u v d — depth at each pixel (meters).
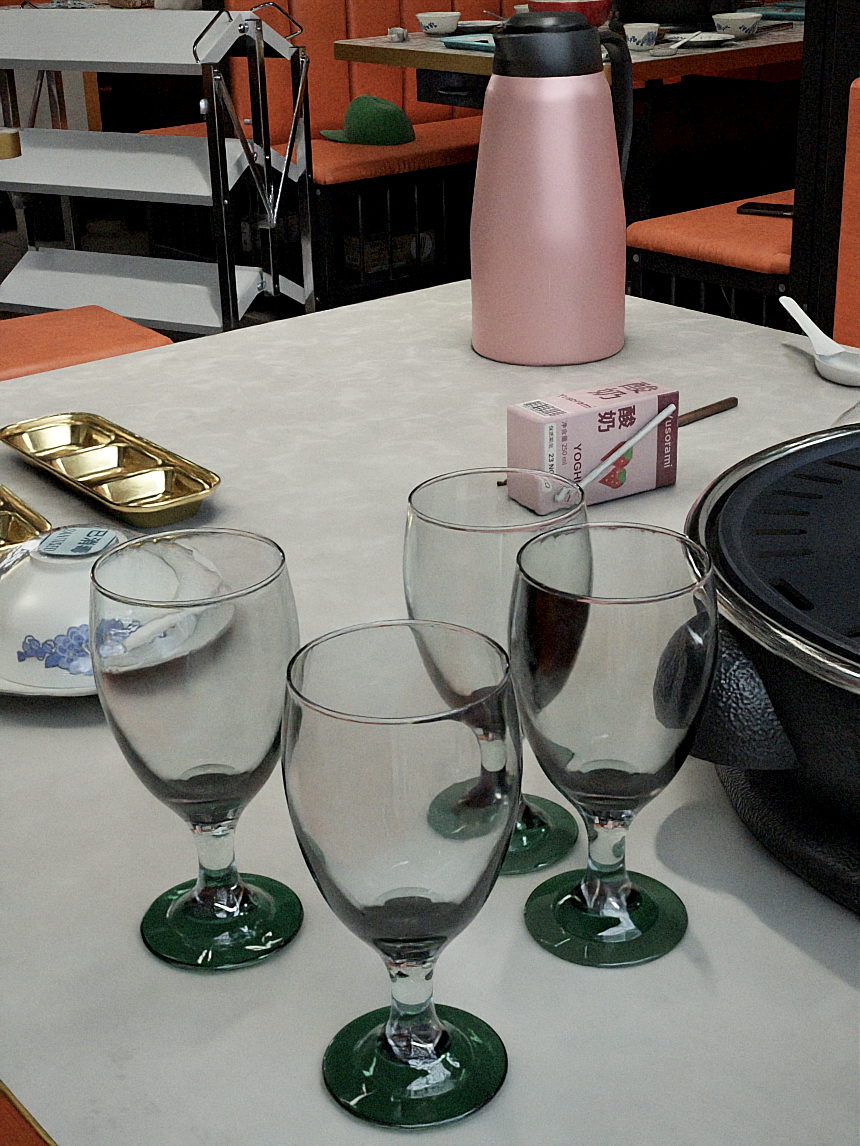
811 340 1.267
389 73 4.612
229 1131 0.513
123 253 5.338
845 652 0.572
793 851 0.627
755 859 0.645
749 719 0.611
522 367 1.293
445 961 0.590
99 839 0.673
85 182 3.711
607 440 0.994
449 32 3.908
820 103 2.865
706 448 1.101
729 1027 0.552
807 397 1.199
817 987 0.571
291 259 4.694
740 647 0.615
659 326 1.396
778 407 1.179
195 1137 0.511
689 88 4.382
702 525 0.681
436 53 3.604
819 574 0.637
